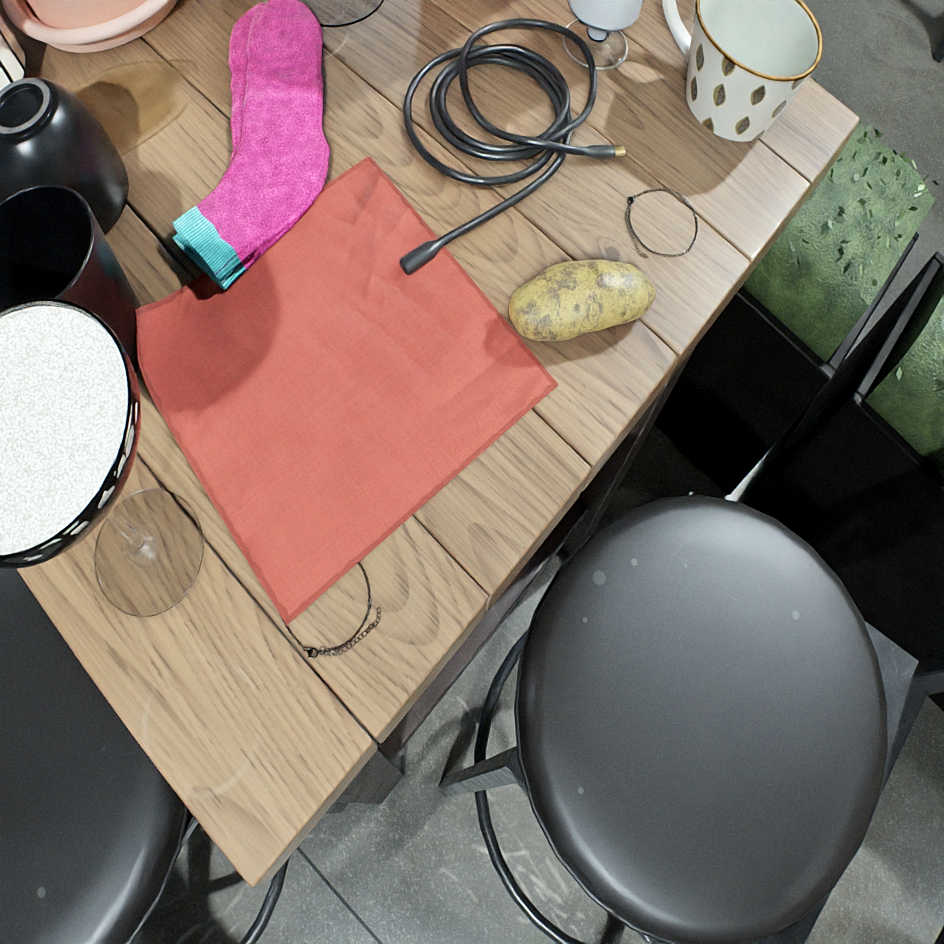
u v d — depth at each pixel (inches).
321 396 18.73
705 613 29.03
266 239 19.65
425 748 55.04
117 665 16.22
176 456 17.98
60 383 11.68
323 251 20.17
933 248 74.90
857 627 29.34
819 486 52.24
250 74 21.45
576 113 22.64
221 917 49.90
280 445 18.22
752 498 60.80
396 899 51.33
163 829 25.28
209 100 21.94
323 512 17.74
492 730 55.82
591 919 51.73
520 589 49.47
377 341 19.36
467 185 21.31
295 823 15.45
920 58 85.44
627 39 23.92
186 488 17.73
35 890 23.83
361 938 50.25
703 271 20.91
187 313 19.26
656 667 28.20
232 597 16.96
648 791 26.67
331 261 20.08
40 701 25.99
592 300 18.76
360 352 19.22
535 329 18.89
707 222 21.58
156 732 15.82
